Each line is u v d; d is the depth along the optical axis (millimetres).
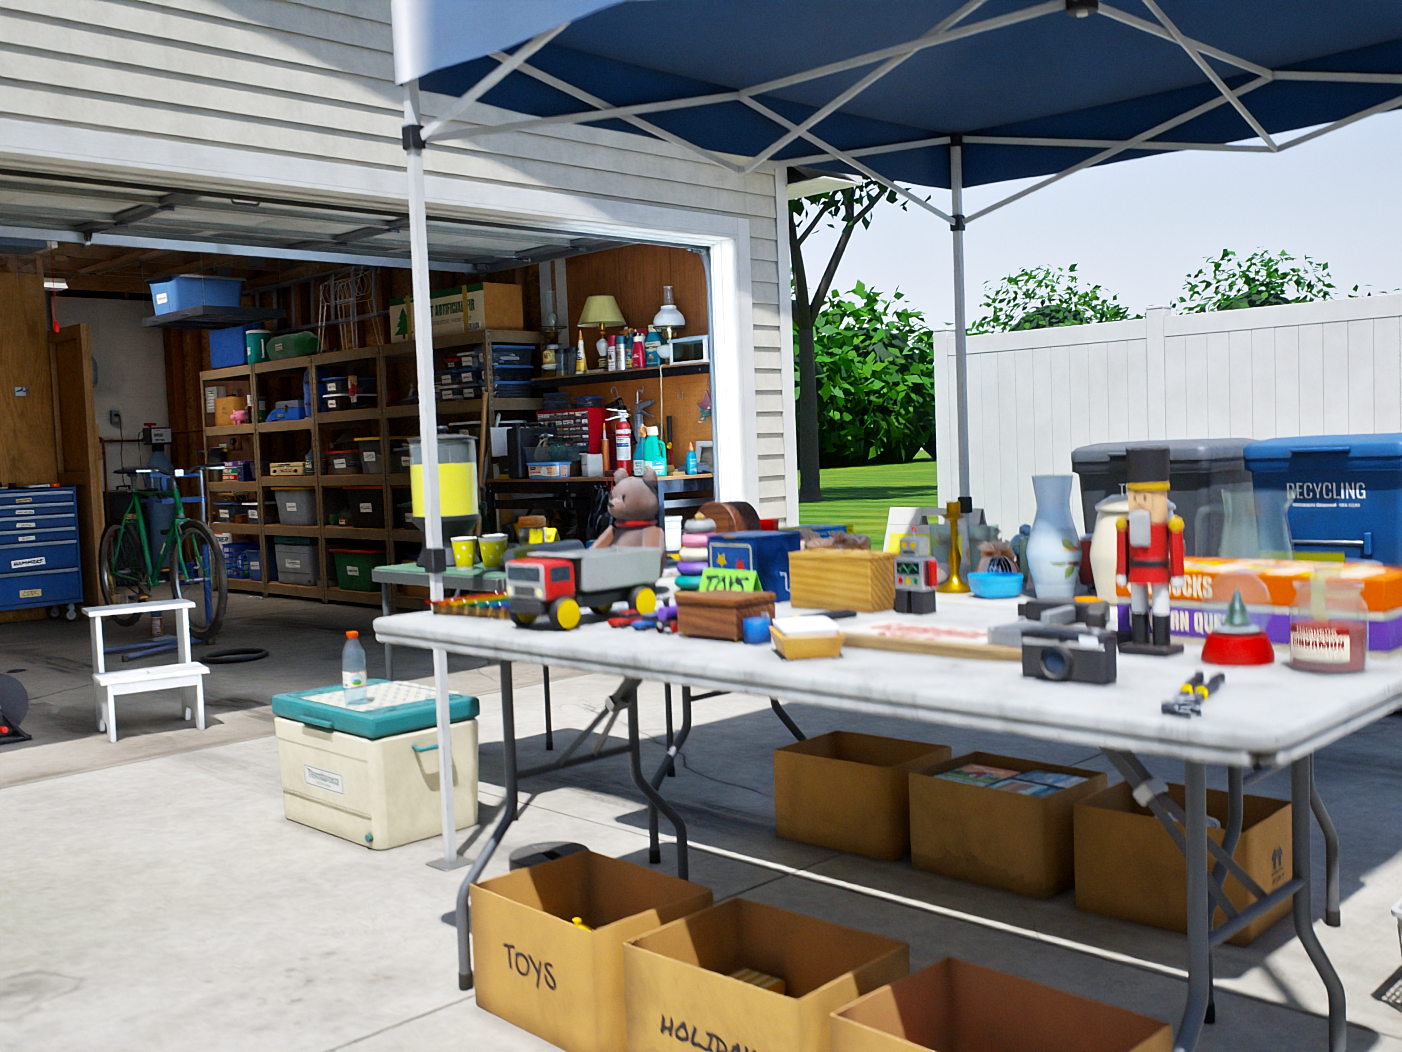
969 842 3174
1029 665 1774
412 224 3371
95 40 4649
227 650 7368
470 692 5952
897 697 1756
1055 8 3390
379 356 9030
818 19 3936
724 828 3703
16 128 4463
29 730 5469
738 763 4447
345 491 10144
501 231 7353
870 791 3386
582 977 2316
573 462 7823
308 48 5219
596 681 6110
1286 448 4868
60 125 4575
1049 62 4452
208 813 4069
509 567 2452
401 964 2804
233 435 11182
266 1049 2424
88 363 9105
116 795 4335
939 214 4959
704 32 3840
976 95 4766
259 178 5074
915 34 4207
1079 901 2969
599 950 2302
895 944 2199
